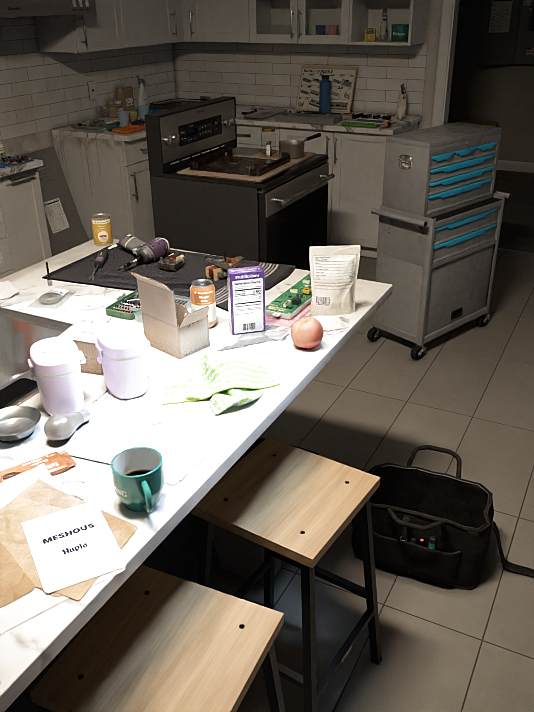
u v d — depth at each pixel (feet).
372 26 16.059
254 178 10.976
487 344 12.477
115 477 3.826
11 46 13.995
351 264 6.129
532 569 7.591
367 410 10.556
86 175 15.471
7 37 13.867
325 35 15.613
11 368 6.628
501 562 7.713
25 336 6.372
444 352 12.222
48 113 15.209
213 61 18.271
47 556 3.615
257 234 11.138
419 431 10.034
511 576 7.527
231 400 4.850
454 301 12.197
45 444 4.549
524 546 7.931
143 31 15.869
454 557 7.122
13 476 4.181
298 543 4.941
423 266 11.309
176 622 4.332
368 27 16.109
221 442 4.544
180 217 11.691
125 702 3.846
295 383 5.220
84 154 15.253
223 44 17.949
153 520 3.876
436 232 11.131
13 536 3.759
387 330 12.360
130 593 4.548
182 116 11.676
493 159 11.872
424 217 10.990
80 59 15.734
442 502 7.942
